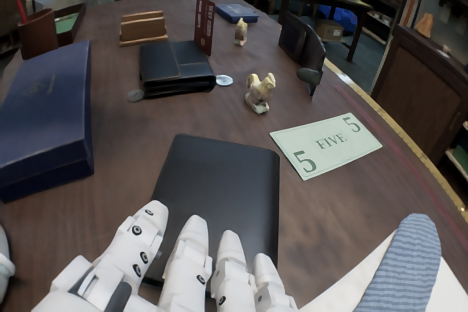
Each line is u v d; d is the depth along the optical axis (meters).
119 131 0.251
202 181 0.197
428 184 0.263
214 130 0.272
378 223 0.216
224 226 0.174
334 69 0.429
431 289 0.162
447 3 1.047
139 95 0.293
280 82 0.362
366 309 0.151
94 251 0.161
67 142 0.171
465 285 0.165
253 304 0.078
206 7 0.348
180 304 0.055
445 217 0.228
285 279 0.173
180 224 0.169
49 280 0.132
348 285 0.172
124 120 0.263
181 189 0.189
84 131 0.183
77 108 0.200
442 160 1.243
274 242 0.174
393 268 0.178
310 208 0.220
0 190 0.150
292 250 0.190
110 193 0.199
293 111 0.317
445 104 1.035
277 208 0.196
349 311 0.156
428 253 0.187
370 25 4.395
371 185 0.249
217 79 0.339
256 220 0.181
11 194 0.161
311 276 0.176
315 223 0.210
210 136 0.265
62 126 0.181
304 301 0.162
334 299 0.163
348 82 0.404
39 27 0.261
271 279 0.104
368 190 0.244
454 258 0.190
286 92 0.345
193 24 0.489
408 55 1.187
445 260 0.188
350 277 0.177
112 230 0.177
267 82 0.275
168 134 0.258
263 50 0.434
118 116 0.266
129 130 0.254
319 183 0.242
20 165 0.151
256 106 0.301
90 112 0.261
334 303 0.161
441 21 1.159
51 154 0.166
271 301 0.086
